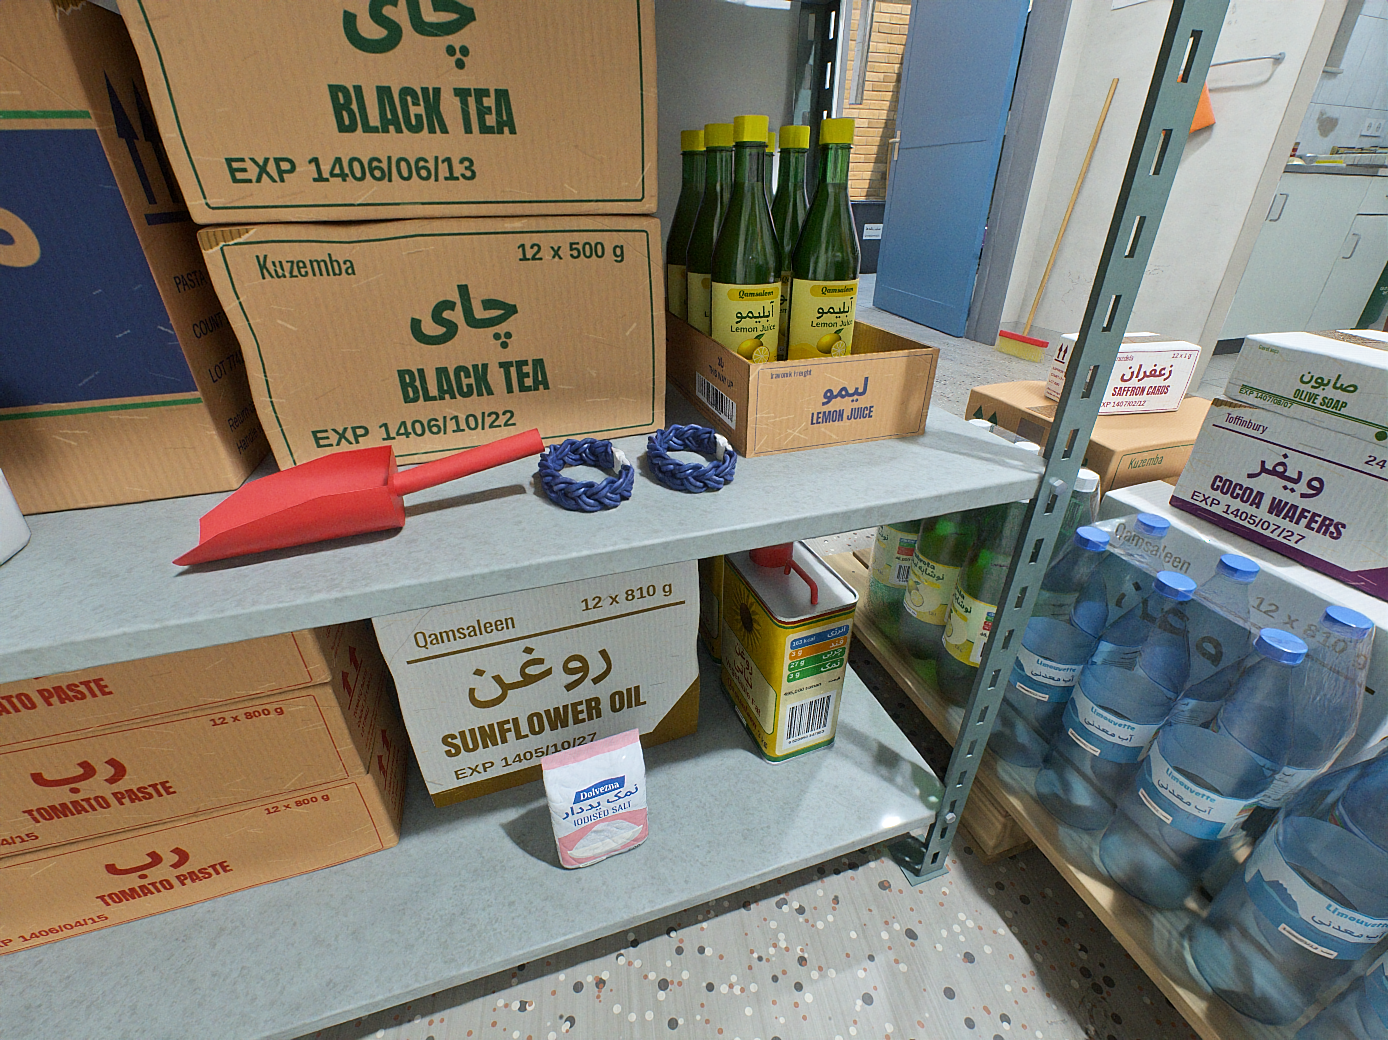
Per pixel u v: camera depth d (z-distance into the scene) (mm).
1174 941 559
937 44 3297
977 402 1001
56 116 334
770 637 666
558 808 577
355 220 417
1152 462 806
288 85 371
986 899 728
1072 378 479
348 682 576
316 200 403
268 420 451
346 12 364
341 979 541
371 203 413
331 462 415
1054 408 911
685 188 661
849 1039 606
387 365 463
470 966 552
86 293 376
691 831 671
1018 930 696
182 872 571
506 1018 622
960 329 3406
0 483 368
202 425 429
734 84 733
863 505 438
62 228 358
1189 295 2409
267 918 587
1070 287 2911
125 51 378
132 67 384
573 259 469
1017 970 660
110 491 431
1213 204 2275
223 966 549
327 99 380
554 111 422
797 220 618
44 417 400
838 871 760
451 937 574
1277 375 601
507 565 370
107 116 353
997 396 962
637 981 653
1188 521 697
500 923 585
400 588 353
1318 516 592
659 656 703
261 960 554
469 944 568
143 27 341
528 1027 616
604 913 594
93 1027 504
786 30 723
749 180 790
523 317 475
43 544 390
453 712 637
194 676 482
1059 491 485
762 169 789
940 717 804
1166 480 790
